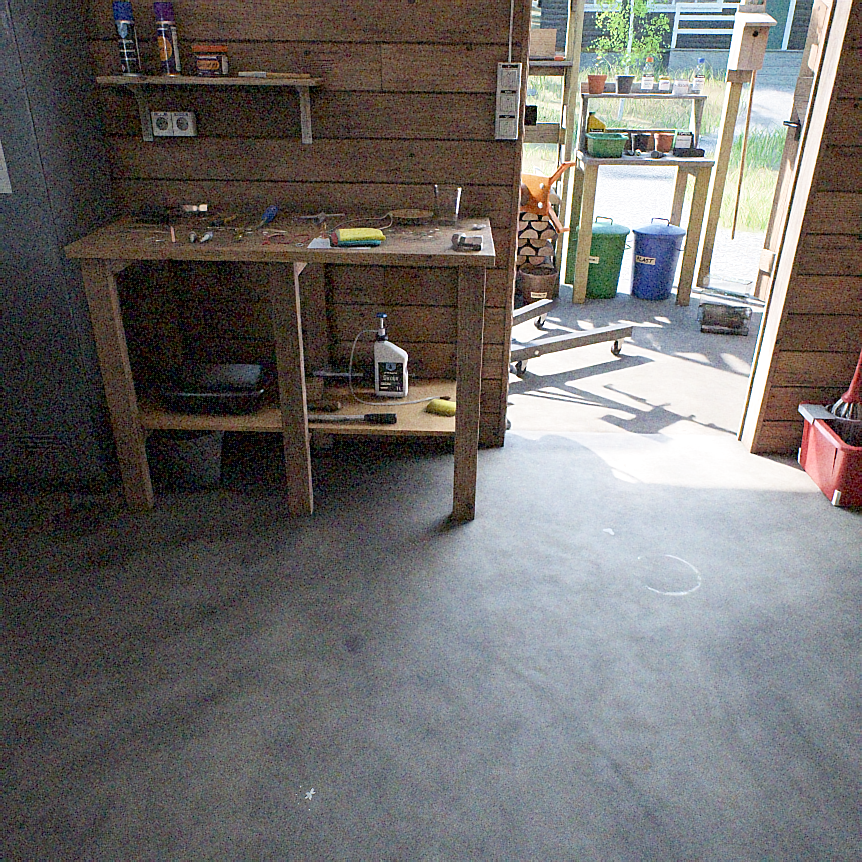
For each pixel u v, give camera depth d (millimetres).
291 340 2235
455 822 1512
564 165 3242
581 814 1531
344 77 2403
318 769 1620
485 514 2525
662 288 4735
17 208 2178
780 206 4496
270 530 2426
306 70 2396
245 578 2204
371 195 2561
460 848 1462
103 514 2499
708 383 3560
